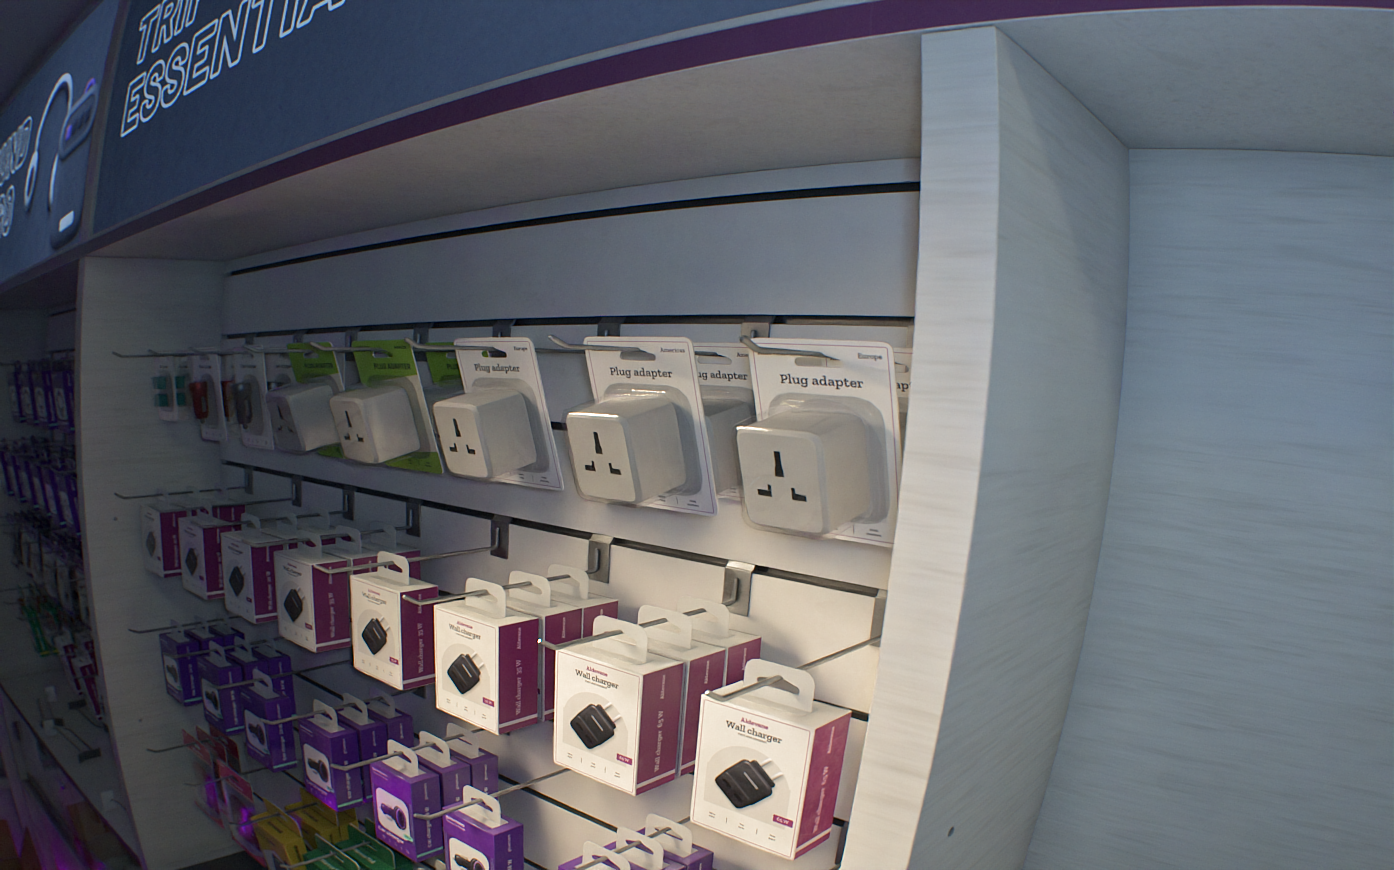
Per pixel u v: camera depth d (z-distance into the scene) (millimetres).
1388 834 428
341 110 664
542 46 510
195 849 1431
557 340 554
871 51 383
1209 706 509
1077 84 389
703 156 635
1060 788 581
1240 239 458
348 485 1117
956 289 366
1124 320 512
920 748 406
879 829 425
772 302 685
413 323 1003
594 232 792
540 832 962
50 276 1357
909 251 605
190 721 1400
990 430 373
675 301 745
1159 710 532
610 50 466
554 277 832
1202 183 465
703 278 723
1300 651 468
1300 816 469
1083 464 486
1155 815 536
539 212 834
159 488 1210
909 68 402
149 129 964
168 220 899
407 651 821
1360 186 400
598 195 783
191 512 1204
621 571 827
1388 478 422
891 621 409
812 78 434
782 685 728
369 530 987
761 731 548
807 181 647
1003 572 417
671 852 743
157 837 1374
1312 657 463
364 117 643
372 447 780
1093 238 447
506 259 872
